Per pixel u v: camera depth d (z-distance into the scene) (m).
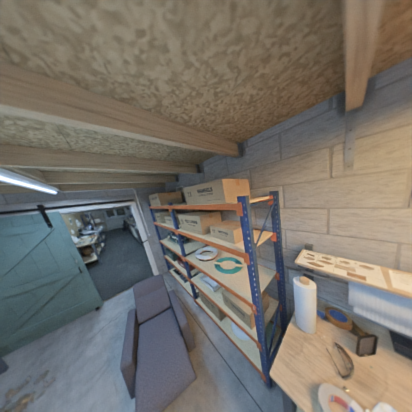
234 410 0.805
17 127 0.513
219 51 0.328
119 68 0.340
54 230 1.479
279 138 0.757
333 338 0.625
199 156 1.155
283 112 0.631
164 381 0.783
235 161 1.039
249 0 0.247
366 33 0.239
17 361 1.231
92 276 2.640
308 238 0.793
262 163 0.876
